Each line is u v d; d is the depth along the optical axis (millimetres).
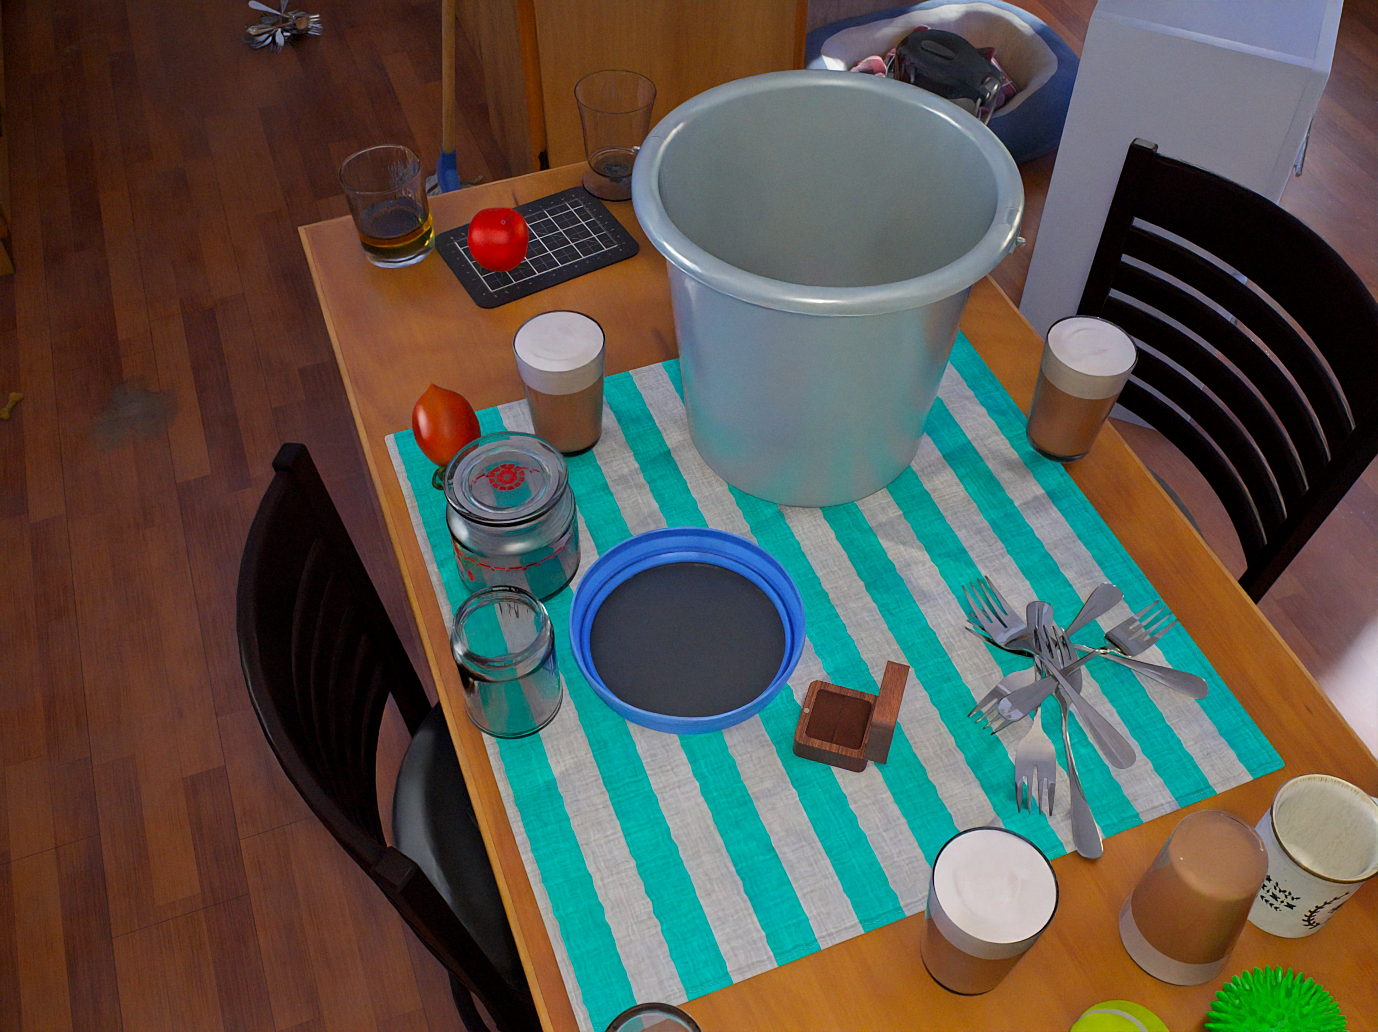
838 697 958
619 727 966
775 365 950
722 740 959
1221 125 1938
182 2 3415
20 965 1762
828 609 1035
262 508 1041
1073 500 1107
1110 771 942
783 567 1018
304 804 1924
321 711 1092
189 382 2492
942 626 1024
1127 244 1428
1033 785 935
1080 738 960
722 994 840
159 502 2298
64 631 2120
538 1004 835
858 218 1116
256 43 3258
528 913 875
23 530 2257
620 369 1209
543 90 2512
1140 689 987
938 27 3069
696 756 951
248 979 1755
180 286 2672
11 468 2350
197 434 2404
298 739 944
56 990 1740
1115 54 1928
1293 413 1316
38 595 2167
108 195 2873
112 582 2185
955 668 999
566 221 1346
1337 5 1937
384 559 2218
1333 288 1240
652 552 1054
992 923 749
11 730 2000
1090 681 992
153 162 2951
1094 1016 777
